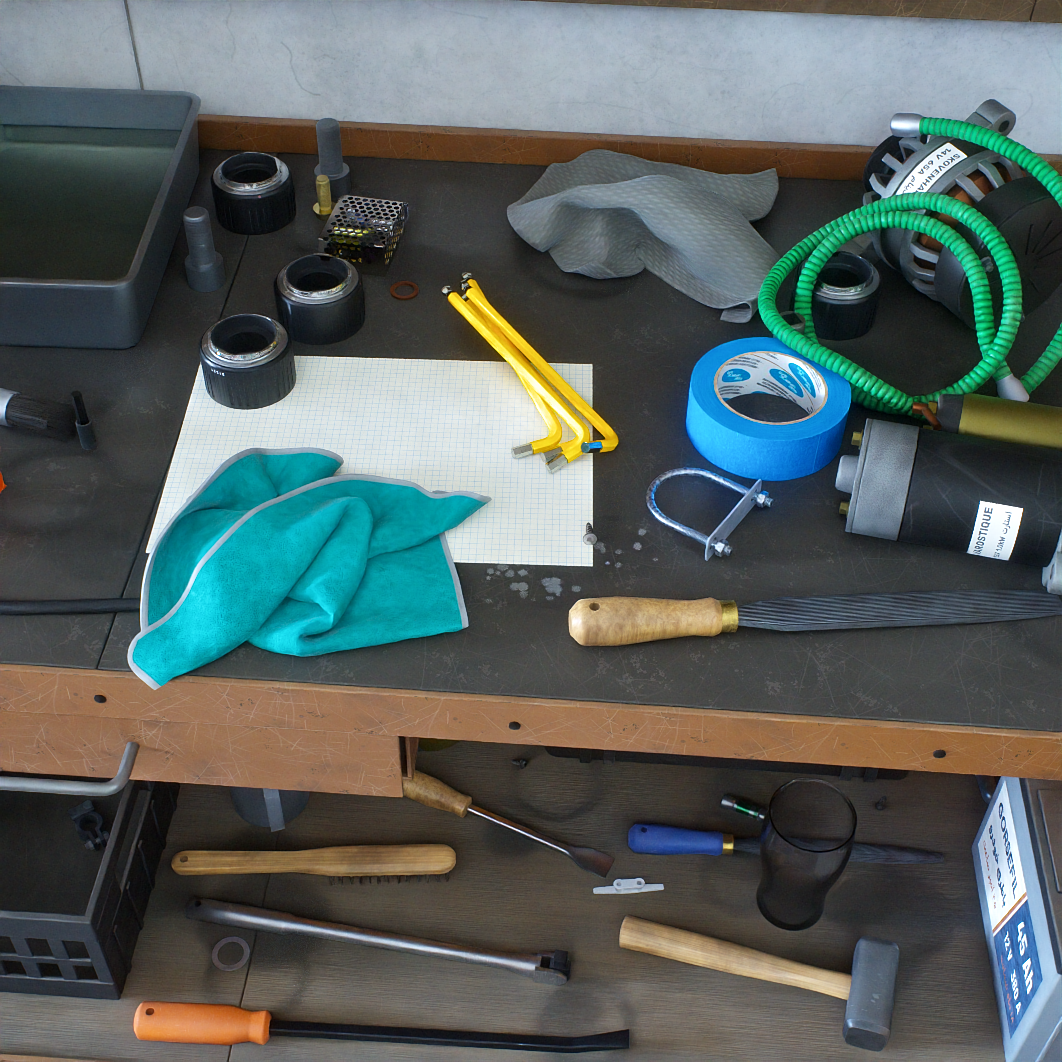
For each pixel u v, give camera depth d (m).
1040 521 0.929
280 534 0.950
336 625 0.935
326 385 1.106
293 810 1.522
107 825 1.517
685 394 1.104
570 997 1.400
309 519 0.960
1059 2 1.165
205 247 1.163
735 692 0.909
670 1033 1.376
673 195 1.158
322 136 1.244
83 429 1.040
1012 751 0.898
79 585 0.965
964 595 0.957
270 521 0.957
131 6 1.264
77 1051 1.358
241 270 1.207
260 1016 1.352
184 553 0.964
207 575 0.930
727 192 1.251
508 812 1.542
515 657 0.926
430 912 1.460
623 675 0.917
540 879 1.487
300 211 1.267
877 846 1.510
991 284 1.110
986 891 1.449
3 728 0.983
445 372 1.118
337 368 1.120
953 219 1.112
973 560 0.988
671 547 0.994
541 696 0.905
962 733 0.890
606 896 1.475
